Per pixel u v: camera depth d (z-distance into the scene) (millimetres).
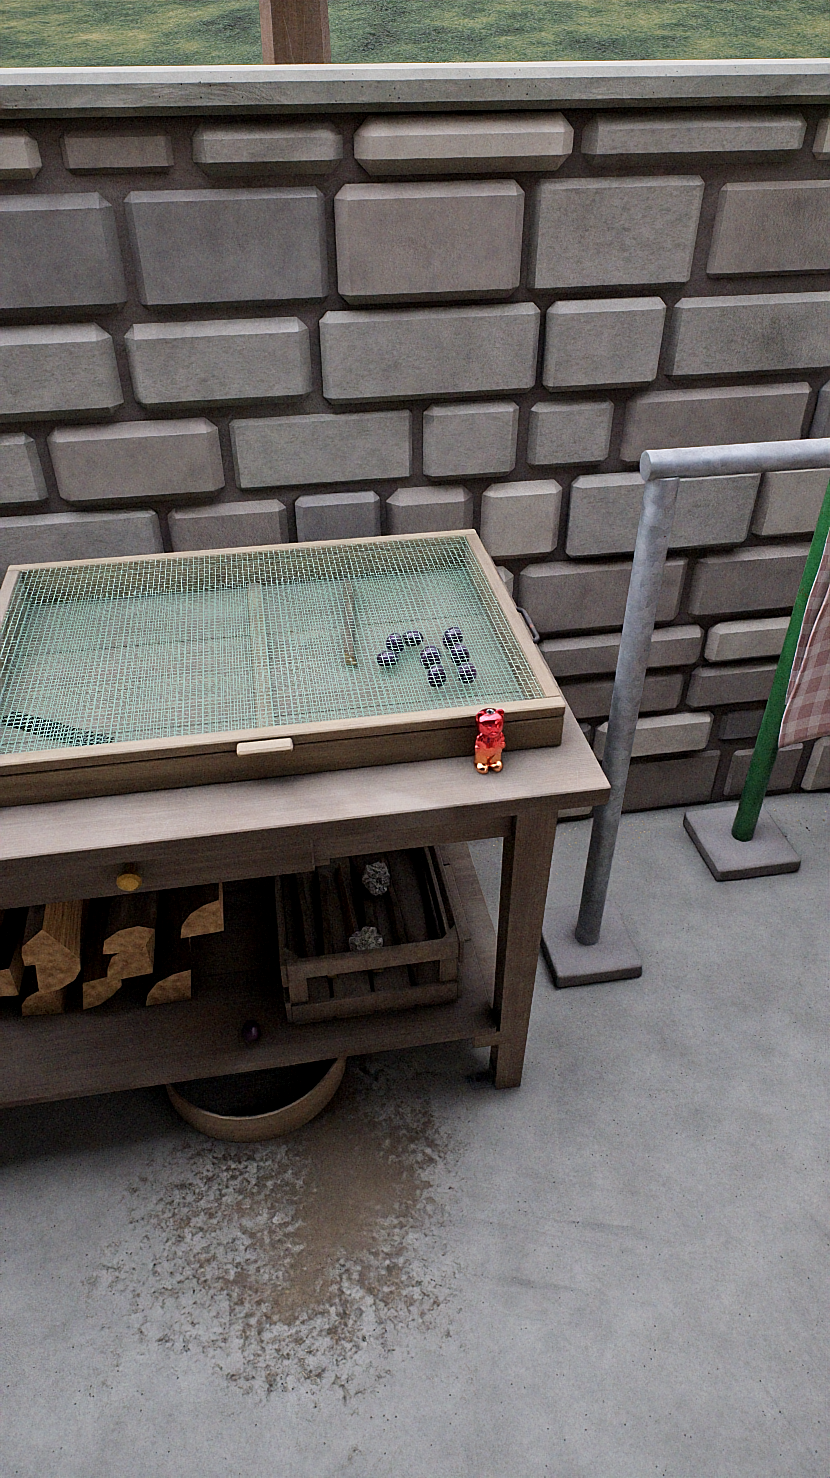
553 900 2085
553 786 1227
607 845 1761
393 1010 1612
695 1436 1299
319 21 3373
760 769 2045
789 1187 1573
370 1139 1643
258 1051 1555
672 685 2071
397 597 1627
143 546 1673
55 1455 1284
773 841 2173
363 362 1543
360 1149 1629
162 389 1516
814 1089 1716
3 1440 1298
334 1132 1654
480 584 1587
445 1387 1346
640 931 2013
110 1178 1590
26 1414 1322
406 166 1389
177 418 1565
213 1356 1378
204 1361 1373
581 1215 1538
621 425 1705
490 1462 1276
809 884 2120
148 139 1322
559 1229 1520
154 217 1376
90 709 1367
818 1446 1289
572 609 1901
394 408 1616
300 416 1596
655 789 2267
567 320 1553
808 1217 1534
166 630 1519
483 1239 1509
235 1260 1485
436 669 1365
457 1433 1303
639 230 1500
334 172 1391
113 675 1438
